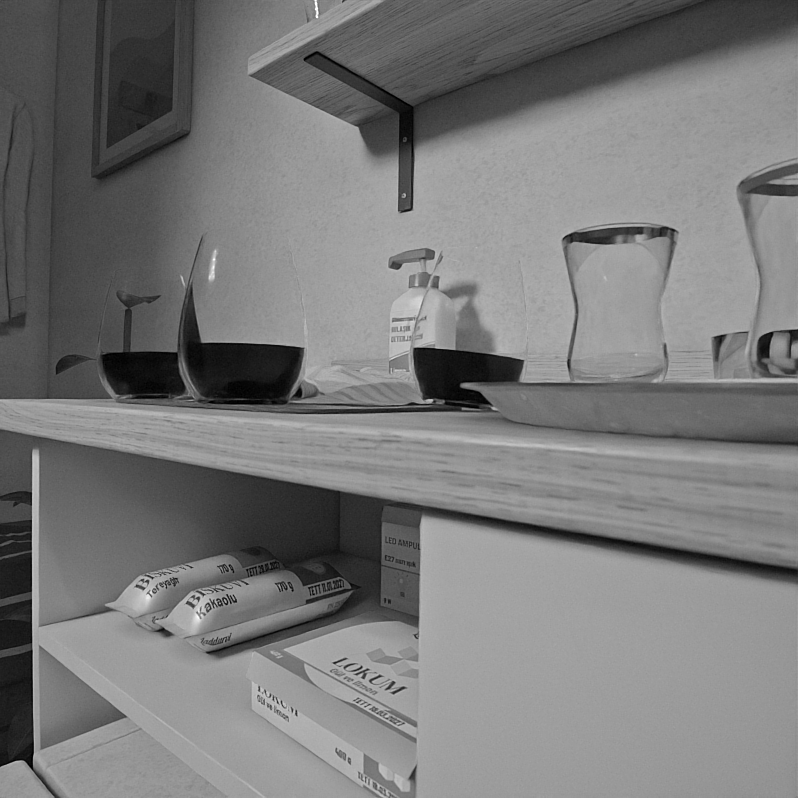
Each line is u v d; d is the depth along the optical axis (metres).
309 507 0.862
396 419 0.321
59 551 0.607
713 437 0.204
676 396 0.200
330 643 0.465
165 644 0.562
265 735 0.416
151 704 0.453
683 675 0.183
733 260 0.582
